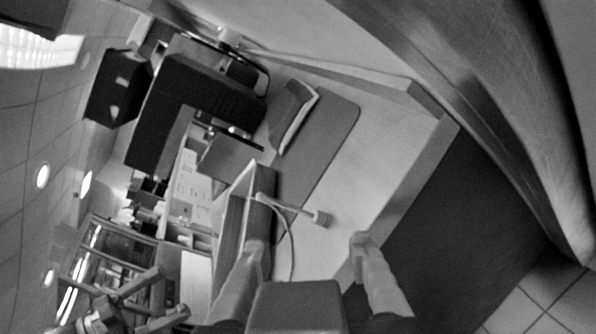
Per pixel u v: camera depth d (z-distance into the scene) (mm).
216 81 744
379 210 310
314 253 381
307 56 541
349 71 362
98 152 6290
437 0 101
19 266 2090
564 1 98
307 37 357
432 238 363
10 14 345
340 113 457
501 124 164
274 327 77
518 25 118
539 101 151
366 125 390
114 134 7620
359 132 398
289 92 645
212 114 780
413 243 353
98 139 5825
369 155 361
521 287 717
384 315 121
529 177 225
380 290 150
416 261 375
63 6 429
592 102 141
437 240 370
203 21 997
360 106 421
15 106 1392
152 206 2833
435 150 295
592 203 319
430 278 412
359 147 385
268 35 531
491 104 146
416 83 267
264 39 634
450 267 420
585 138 183
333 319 79
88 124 3478
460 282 463
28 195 1917
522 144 164
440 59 139
